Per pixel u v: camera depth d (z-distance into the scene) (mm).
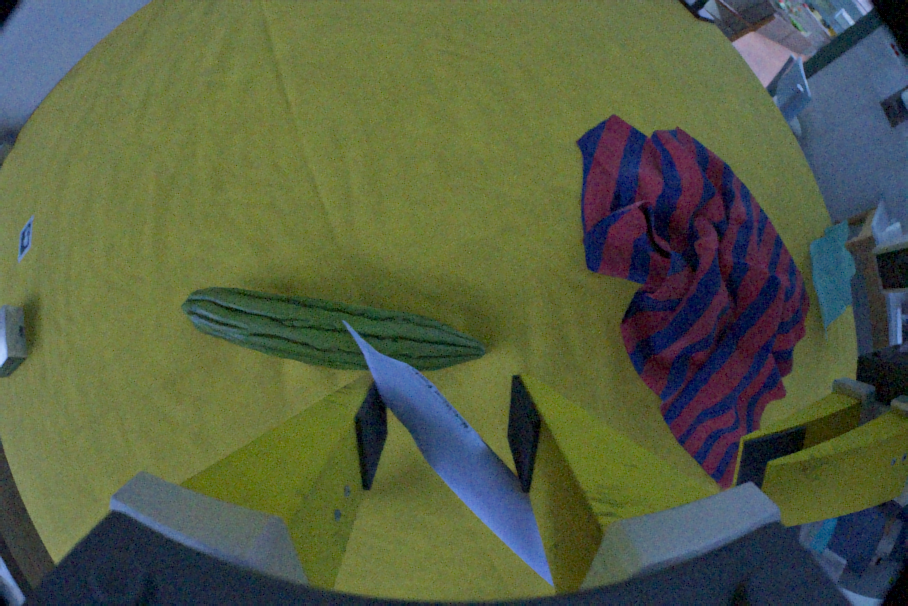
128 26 217
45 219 187
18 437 153
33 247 182
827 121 733
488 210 224
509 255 223
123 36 214
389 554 198
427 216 221
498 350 216
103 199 199
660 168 235
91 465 175
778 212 259
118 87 209
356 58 229
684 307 202
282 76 223
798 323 238
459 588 198
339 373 207
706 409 208
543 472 73
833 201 935
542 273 223
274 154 216
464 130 229
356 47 230
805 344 247
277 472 52
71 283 189
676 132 245
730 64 285
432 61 234
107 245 197
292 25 229
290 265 211
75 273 191
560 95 240
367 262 215
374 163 221
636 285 229
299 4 233
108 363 189
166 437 190
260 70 222
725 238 221
